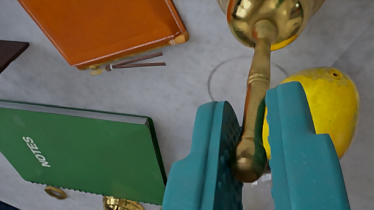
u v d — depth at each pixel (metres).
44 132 0.319
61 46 0.236
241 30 0.141
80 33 0.220
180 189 0.075
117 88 0.263
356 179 0.272
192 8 0.194
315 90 0.165
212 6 0.190
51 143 0.331
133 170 0.330
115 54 0.227
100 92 0.272
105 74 0.254
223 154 0.084
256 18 0.134
